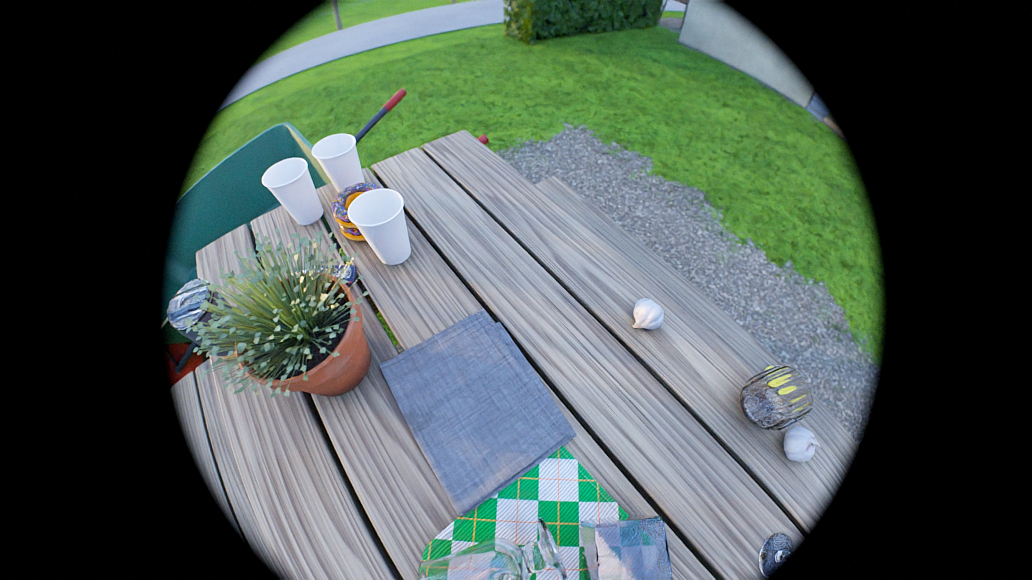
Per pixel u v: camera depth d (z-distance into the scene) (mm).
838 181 2224
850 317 1454
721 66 3420
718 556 347
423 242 602
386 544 346
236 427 401
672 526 381
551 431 422
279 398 429
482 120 2277
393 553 341
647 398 458
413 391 445
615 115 2407
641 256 1008
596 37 3586
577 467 403
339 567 325
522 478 393
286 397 431
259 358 351
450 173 723
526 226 636
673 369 483
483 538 355
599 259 597
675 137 2294
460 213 648
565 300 544
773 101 2965
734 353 835
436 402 438
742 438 428
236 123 2330
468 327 505
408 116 2289
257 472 373
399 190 681
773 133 2521
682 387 468
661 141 2244
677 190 1930
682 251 1647
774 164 2218
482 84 2631
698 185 1975
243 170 1054
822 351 1355
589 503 380
